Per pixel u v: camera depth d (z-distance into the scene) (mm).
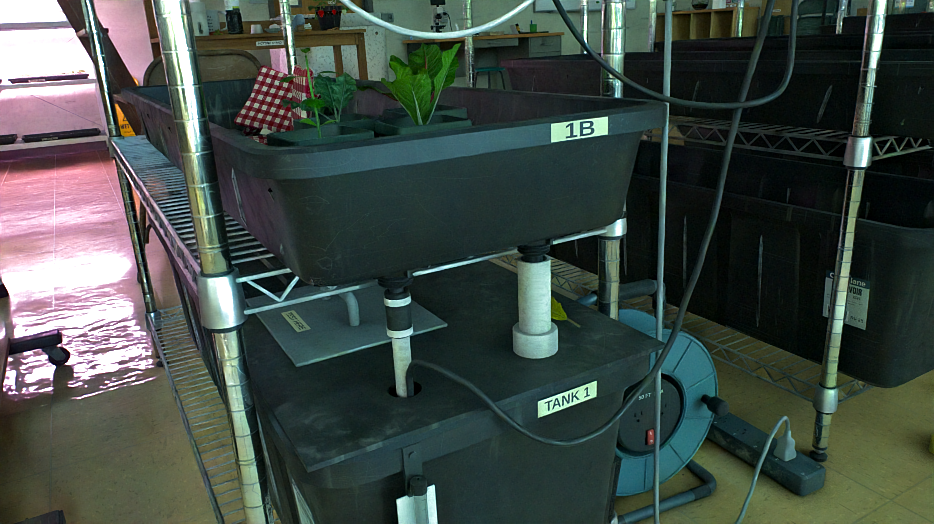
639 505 1143
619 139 616
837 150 1841
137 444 1399
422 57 766
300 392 644
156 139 1250
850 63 1072
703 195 1380
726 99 1316
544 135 553
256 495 630
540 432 670
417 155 501
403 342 617
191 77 516
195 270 606
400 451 565
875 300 1138
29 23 4888
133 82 2859
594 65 1585
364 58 4274
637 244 1618
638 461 1122
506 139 536
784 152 1166
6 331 2018
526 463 675
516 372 661
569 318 778
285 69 5152
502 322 777
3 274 2559
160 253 2722
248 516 638
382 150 486
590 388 659
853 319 1182
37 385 1674
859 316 1171
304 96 828
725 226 1384
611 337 725
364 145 479
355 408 611
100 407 1554
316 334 761
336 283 534
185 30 506
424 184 533
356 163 479
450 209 555
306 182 485
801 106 1185
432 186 537
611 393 703
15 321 2092
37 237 3064
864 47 1018
